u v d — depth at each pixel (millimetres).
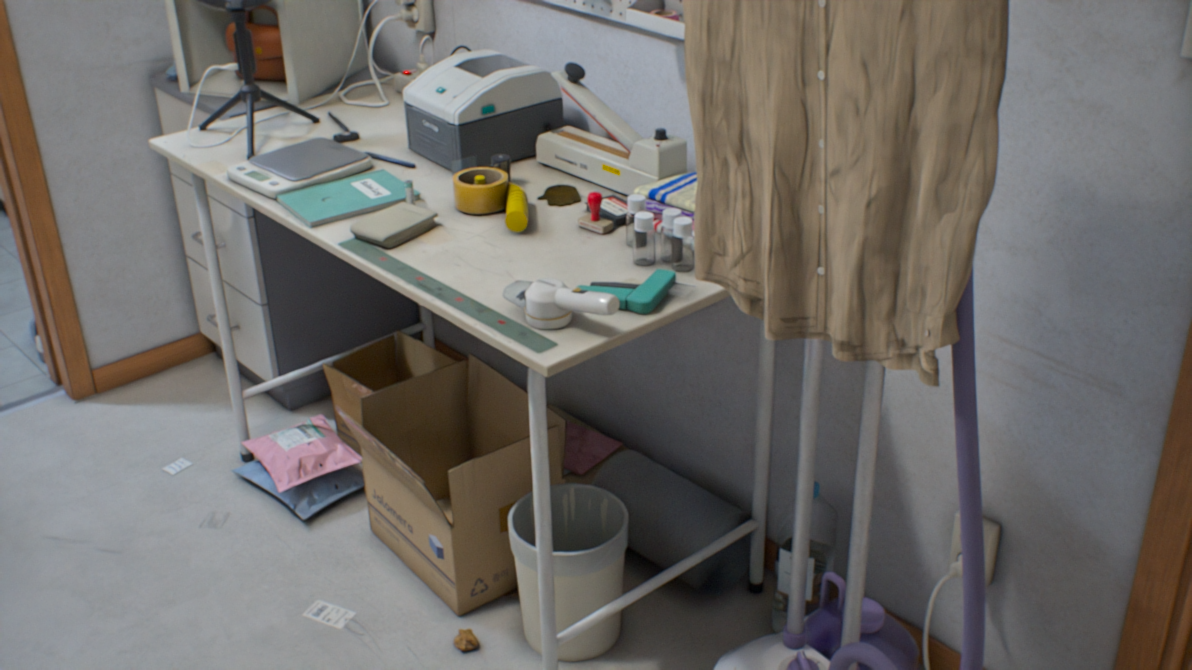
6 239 4022
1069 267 1815
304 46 2753
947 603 2211
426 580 2507
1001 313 1928
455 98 2355
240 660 2344
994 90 1322
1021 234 1856
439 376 2609
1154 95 1639
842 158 1531
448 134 2364
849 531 2338
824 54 1494
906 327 1531
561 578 2221
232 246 2946
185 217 3106
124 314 3165
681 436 2624
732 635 2375
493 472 2348
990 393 1993
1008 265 1891
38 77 2835
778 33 1538
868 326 1582
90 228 3032
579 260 2056
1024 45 1754
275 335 2986
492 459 2336
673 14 2160
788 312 1682
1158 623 1885
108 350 3170
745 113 1640
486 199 2203
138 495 2803
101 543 2657
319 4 2782
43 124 2877
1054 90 1742
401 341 2940
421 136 2446
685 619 2416
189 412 3099
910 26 1378
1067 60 1714
